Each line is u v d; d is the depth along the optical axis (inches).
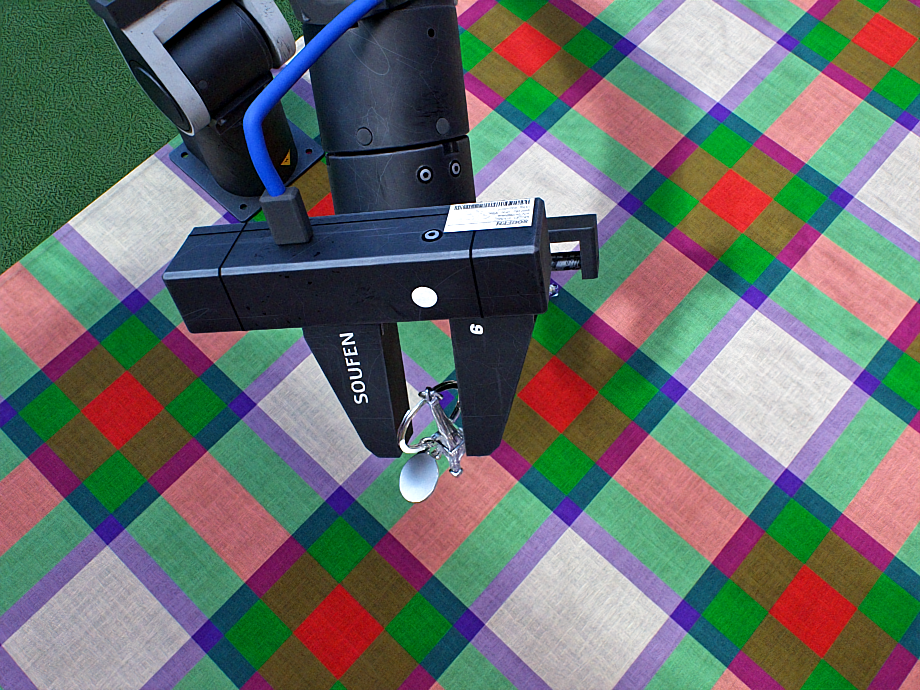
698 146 26.33
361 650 20.73
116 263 24.60
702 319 24.13
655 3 28.45
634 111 26.80
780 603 21.24
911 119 26.79
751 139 26.45
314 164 25.90
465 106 12.31
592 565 21.54
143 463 22.41
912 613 21.19
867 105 26.98
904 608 21.23
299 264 10.11
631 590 21.32
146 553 21.54
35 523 21.79
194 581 21.29
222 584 21.27
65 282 24.36
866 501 22.23
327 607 21.09
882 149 26.36
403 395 14.47
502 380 13.24
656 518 22.01
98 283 24.36
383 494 22.17
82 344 23.65
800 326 24.08
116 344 23.66
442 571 21.45
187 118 20.58
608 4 28.42
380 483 22.27
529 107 26.81
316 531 21.79
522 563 21.54
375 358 13.52
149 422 22.83
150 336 23.76
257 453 22.54
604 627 20.99
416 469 14.57
